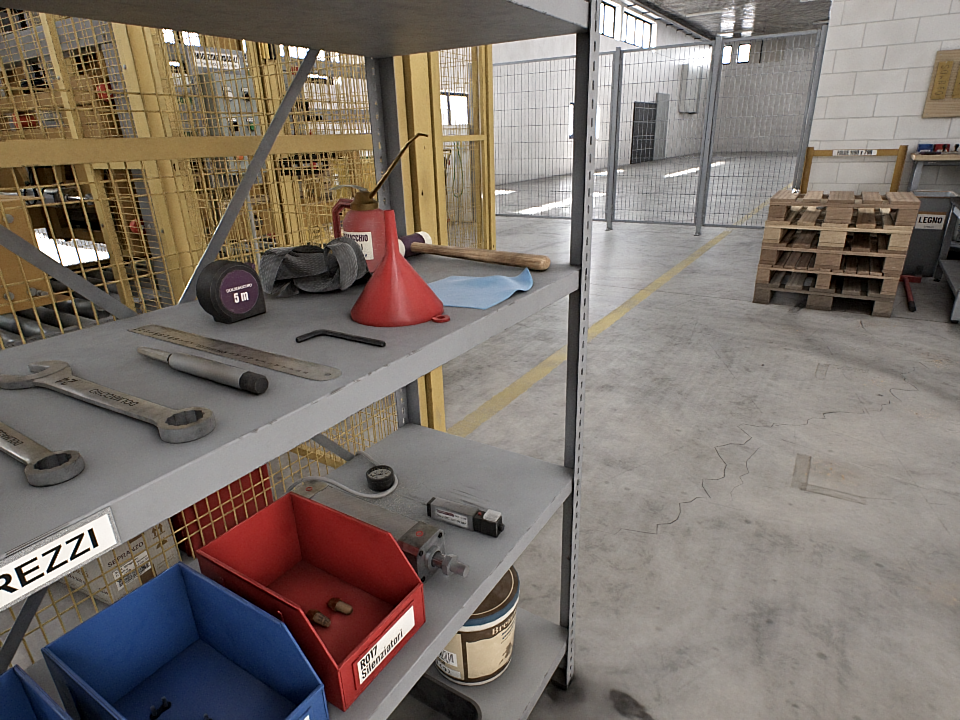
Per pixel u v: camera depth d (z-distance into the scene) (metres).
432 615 0.766
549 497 1.008
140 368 0.565
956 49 4.959
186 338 0.645
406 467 1.114
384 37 0.817
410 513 0.976
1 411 0.480
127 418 0.461
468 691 1.105
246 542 0.774
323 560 0.838
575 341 1.004
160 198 1.801
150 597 0.668
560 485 1.041
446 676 1.128
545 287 0.825
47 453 0.396
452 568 0.798
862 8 5.212
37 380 0.525
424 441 1.207
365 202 0.920
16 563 0.313
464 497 1.015
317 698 0.596
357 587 0.813
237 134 1.872
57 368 0.549
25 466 0.396
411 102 1.204
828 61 5.463
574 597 1.190
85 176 2.356
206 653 0.715
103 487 0.368
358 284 0.869
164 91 1.649
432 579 0.829
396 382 0.571
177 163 1.719
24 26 2.398
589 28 0.795
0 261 1.686
